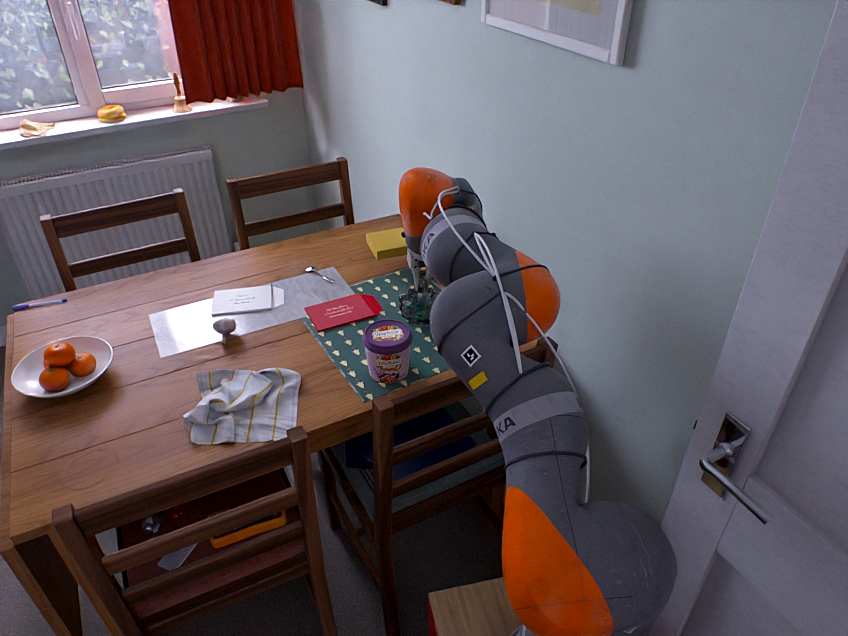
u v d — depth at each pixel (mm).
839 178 677
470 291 995
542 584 794
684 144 1052
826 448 797
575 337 1487
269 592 1832
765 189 941
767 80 889
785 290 774
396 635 1665
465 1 1508
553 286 1019
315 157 2956
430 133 1858
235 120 2789
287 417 1368
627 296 1285
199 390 1436
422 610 1786
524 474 874
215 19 2480
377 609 1789
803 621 888
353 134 2428
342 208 2222
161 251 1994
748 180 962
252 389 1410
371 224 2116
